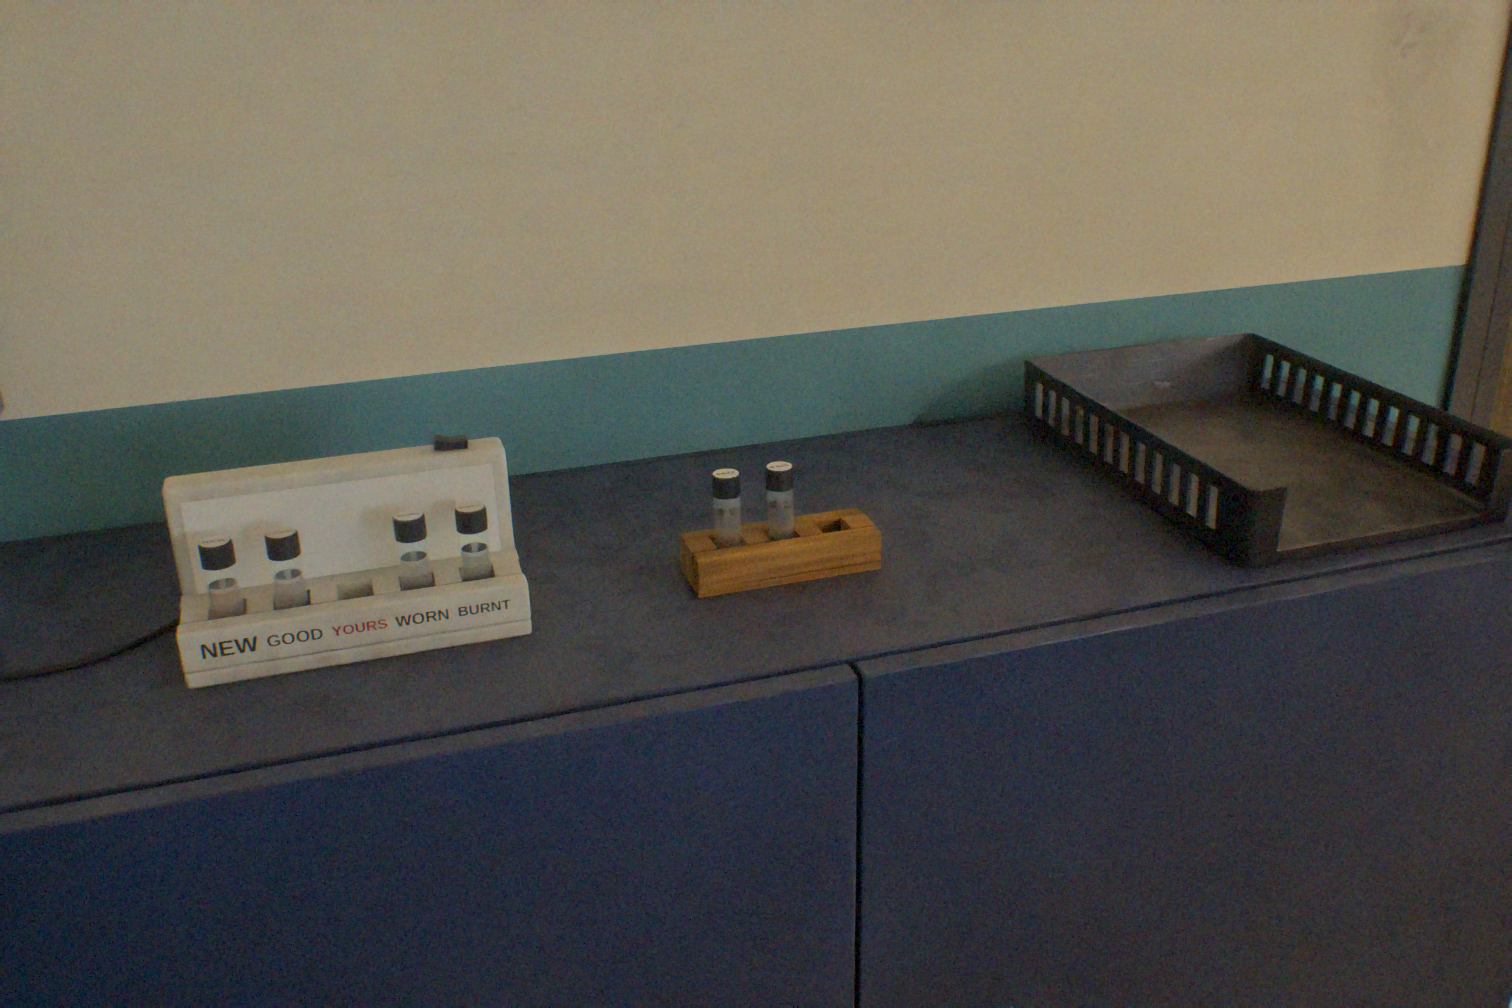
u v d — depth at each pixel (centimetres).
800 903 91.1
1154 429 124.9
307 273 106.7
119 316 103.5
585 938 86.5
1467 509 106.6
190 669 84.3
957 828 93.0
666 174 112.8
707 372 120.4
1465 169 138.3
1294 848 104.8
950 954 97.2
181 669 87.4
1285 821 103.3
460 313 111.6
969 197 122.1
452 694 84.0
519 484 116.1
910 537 104.6
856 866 92.5
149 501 109.3
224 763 77.2
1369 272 139.3
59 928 74.9
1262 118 128.6
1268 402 130.7
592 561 101.5
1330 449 119.4
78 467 106.6
